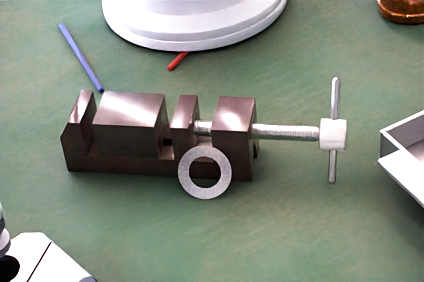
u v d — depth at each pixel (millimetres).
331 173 607
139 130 610
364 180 615
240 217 601
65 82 713
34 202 625
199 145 629
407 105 664
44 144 665
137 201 618
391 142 602
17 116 689
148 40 724
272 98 681
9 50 747
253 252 580
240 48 725
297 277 563
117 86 704
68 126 618
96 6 781
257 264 573
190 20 713
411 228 583
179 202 615
